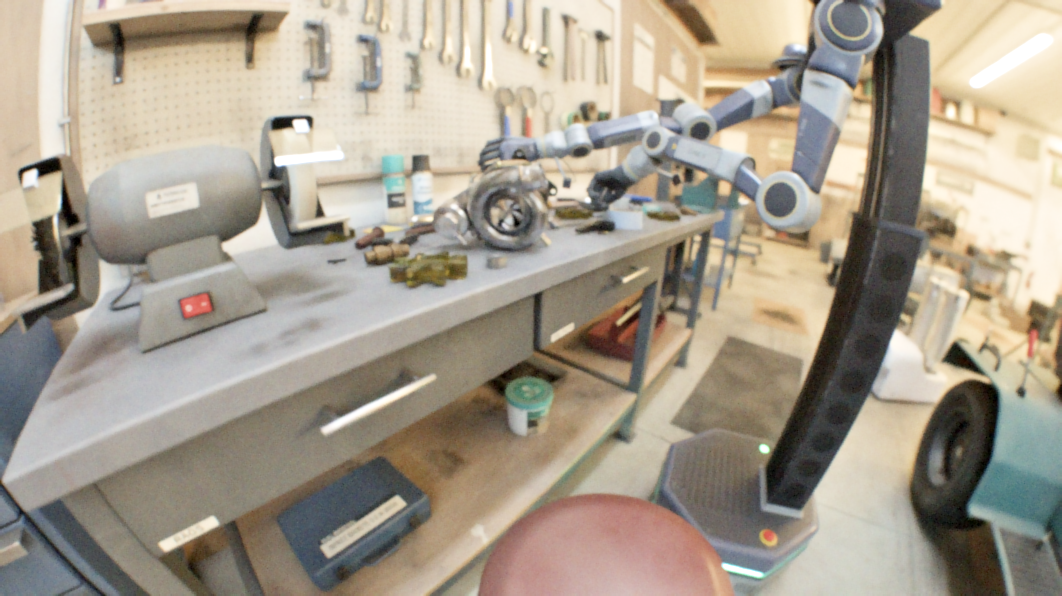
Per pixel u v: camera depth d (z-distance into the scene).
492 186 0.576
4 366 0.191
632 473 1.257
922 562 0.633
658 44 2.091
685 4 1.986
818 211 0.447
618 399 1.293
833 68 0.333
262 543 0.668
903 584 0.600
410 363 0.445
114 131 0.409
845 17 0.280
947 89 2.971
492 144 0.815
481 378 0.563
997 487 0.428
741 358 2.021
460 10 0.959
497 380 1.372
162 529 0.223
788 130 5.441
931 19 1.704
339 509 0.723
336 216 0.398
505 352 0.592
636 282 0.960
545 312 0.651
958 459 0.723
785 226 0.452
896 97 0.385
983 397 0.621
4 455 0.144
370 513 0.724
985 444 0.545
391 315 0.385
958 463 0.720
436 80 0.999
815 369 0.719
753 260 4.174
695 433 1.437
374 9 0.762
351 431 0.398
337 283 0.491
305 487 0.858
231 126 0.620
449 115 1.082
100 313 0.381
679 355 1.946
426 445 1.062
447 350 0.490
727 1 3.366
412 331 0.399
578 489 1.197
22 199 0.273
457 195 0.645
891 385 1.447
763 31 3.975
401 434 1.101
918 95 0.357
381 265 0.577
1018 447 0.404
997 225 3.039
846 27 0.286
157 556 0.216
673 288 2.677
